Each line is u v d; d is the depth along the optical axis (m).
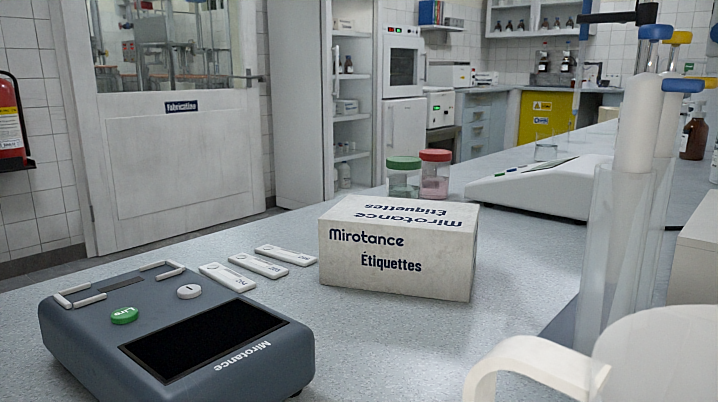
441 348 0.386
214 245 0.607
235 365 0.280
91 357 0.298
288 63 3.543
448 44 5.595
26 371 0.356
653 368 0.172
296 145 3.664
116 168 2.936
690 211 0.755
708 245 0.420
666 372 0.174
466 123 4.926
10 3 2.460
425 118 4.291
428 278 0.464
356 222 0.470
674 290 0.444
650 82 0.291
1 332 0.407
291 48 3.492
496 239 0.630
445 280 0.460
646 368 0.171
